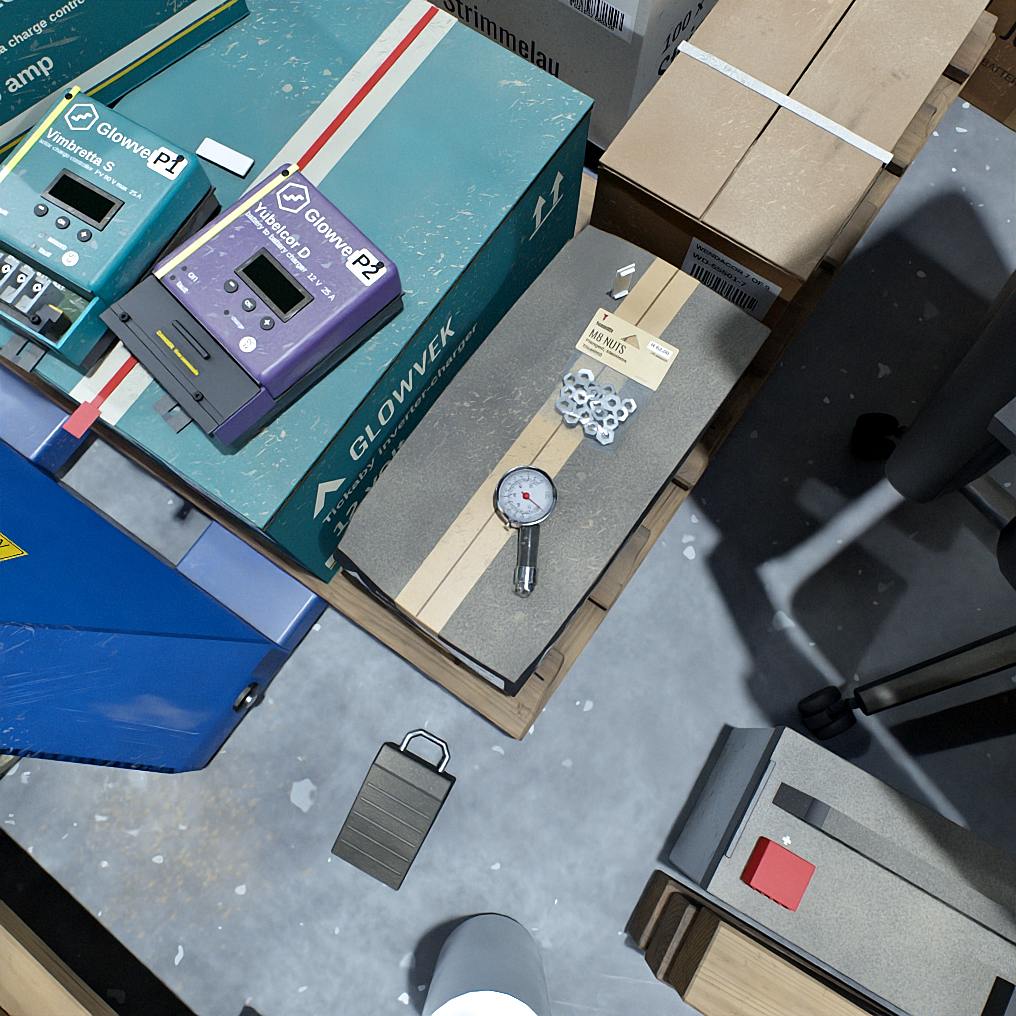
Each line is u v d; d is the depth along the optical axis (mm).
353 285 651
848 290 1187
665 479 783
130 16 722
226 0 773
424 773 963
